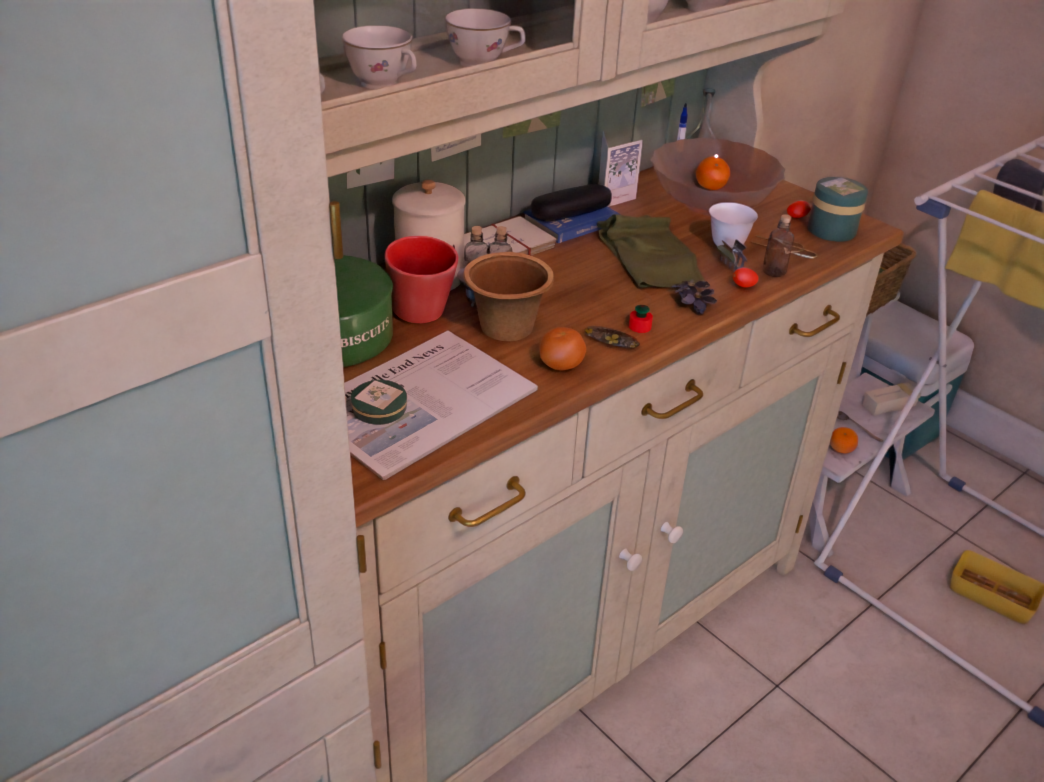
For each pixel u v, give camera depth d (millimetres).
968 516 2494
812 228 1762
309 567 1008
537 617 1625
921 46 2472
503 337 1443
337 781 1234
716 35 1508
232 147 739
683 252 1687
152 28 659
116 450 797
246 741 1074
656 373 1491
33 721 873
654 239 1706
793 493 2095
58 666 862
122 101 669
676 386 1548
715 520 1914
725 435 1768
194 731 1010
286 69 729
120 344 746
